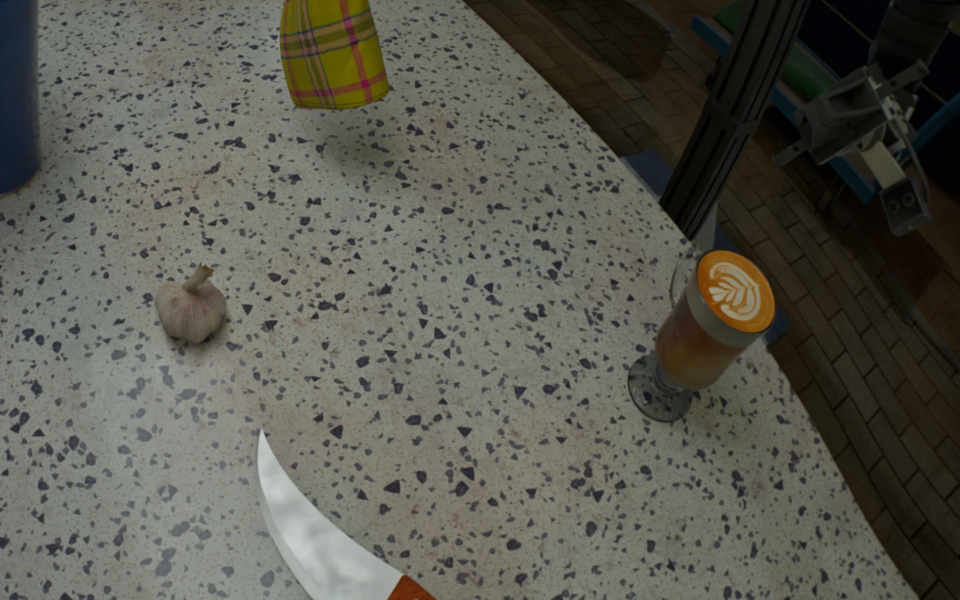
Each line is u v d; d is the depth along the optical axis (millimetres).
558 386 536
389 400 526
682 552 445
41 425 499
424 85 767
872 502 1197
